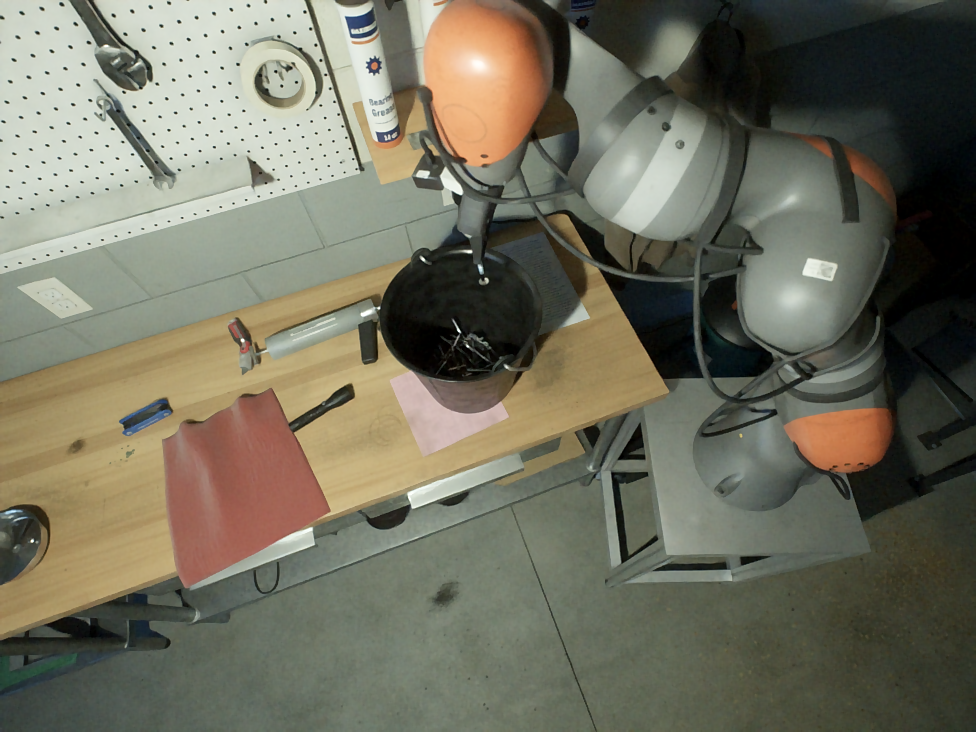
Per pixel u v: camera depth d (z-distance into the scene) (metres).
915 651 1.722
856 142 1.673
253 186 0.938
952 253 2.019
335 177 1.080
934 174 2.044
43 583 1.050
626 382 1.207
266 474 1.136
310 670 1.756
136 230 1.025
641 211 0.535
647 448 1.259
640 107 0.497
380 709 1.699
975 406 1.875
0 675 1.564
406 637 1.791
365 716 1.692
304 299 1.344
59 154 0.860
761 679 1.701
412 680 1.733
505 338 1.217
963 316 2.019
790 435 0.872
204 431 1.159
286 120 0.943
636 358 1.235
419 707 1.698
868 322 0.622
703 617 1.788
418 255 1.032
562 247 1.392
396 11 0.877
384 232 1.292
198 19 0.770
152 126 0.873
